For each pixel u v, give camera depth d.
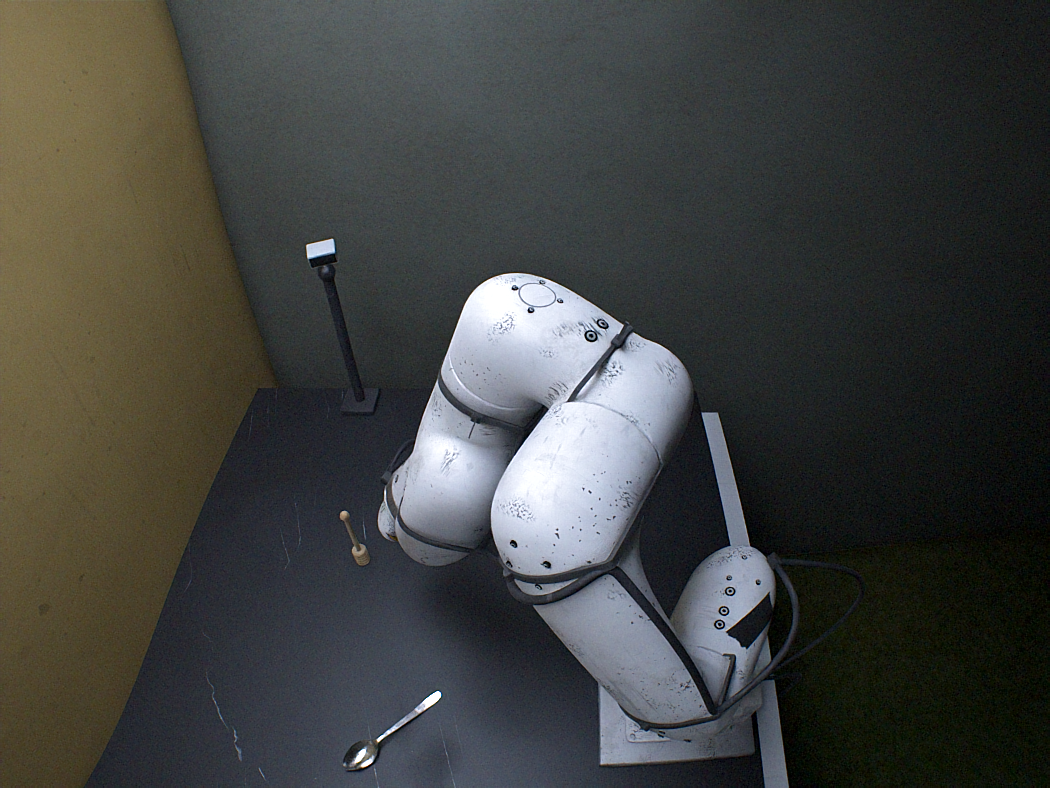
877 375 1.143
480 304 0.359
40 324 0.530
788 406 1.220
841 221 0.906
